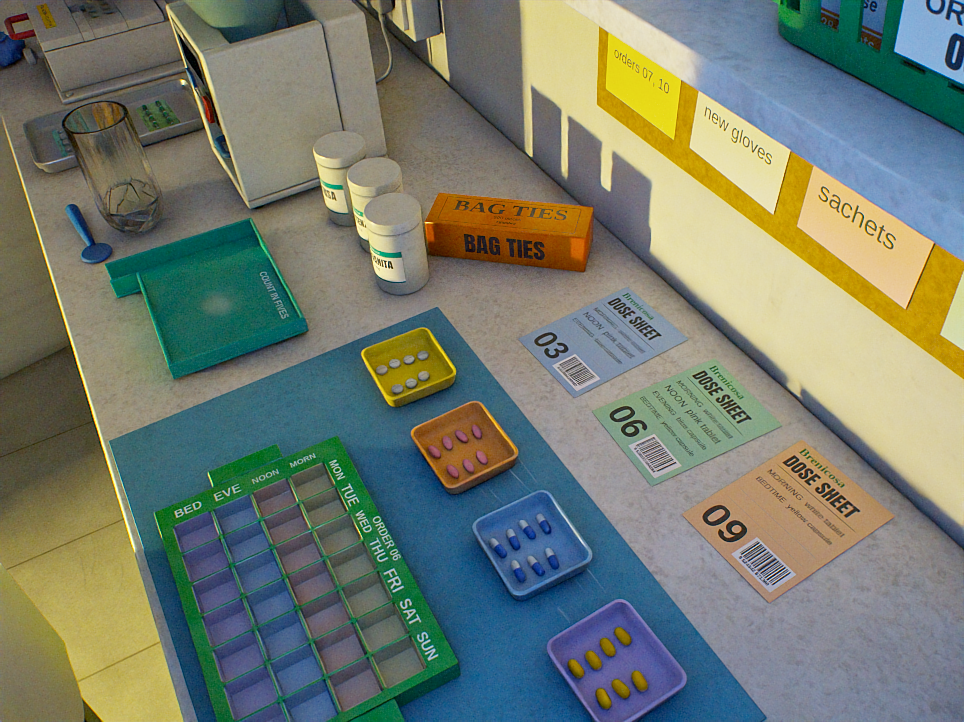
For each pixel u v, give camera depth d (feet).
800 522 2.538
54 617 5.825
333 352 3.145
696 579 2.433
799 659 2.259
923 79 1.200
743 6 1.508
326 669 2.290
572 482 2.680
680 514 2.584
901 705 2.165
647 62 2.842
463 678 2.269
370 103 3.734
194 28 3.461
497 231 3.340
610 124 3.262
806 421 2.800
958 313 2.117
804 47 1.369
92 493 6.525
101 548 6.179
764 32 1.438
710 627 2.333
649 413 2.859
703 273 3.089
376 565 2.437
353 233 3.644
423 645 2.262
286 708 2.183
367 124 3.788
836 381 2.676
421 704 2.229
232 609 2.402
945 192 1.110
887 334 2.412
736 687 2.211
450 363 2.977
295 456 2.726
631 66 2.930
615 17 1.562
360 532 2.515
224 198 3.880
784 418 2.814
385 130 4.200
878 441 2.612
